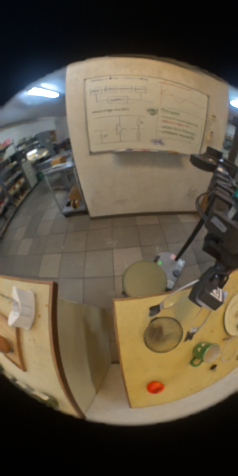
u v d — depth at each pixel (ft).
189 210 5.579
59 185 7.980
